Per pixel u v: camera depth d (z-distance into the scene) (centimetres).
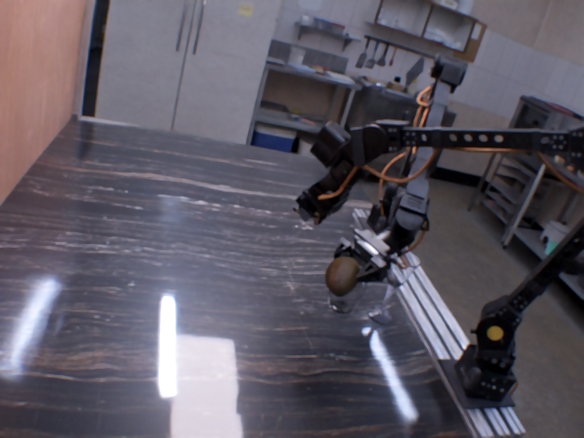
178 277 104.4
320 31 387.3
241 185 157.6
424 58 440.2
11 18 90.4
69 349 77.1
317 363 92.0
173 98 340.0
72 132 160.0
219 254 117.3
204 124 355.5
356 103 411.9
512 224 390.8
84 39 160.0
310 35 407.9
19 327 77.4
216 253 117.3
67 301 87.2
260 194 155.3
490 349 85.2
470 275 329.5
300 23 386.6
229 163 172.0
